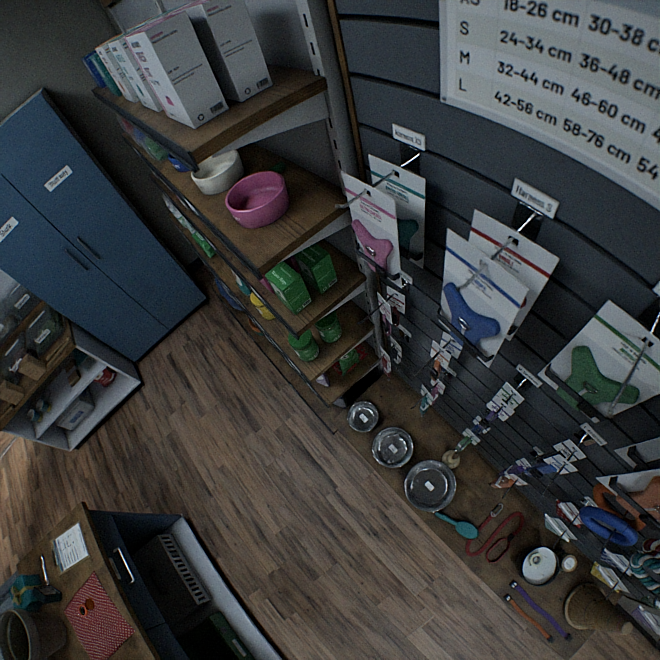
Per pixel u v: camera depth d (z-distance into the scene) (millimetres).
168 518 1680
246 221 717
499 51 255
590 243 345
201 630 1434
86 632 839
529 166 343
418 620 1385
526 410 762
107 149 1679
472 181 441
